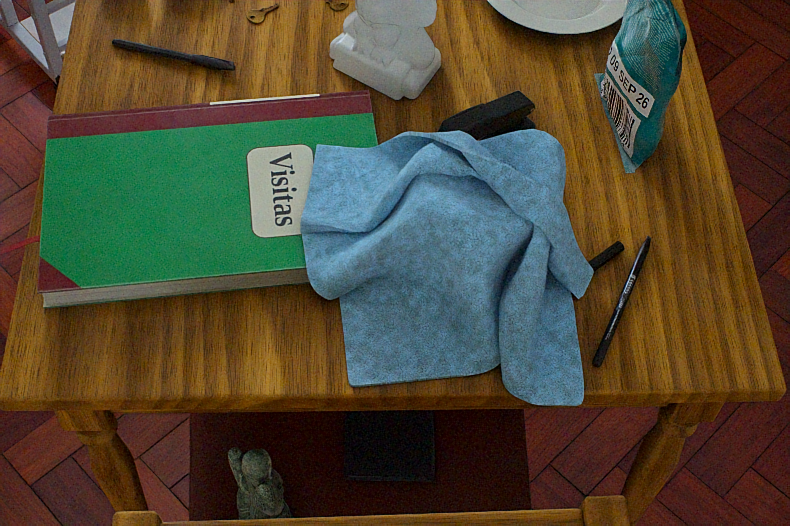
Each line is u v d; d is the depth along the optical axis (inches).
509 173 37.84
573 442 69.83
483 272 37.92
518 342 38.26
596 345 39.99
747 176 83.08
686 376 39.35
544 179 38.25
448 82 47.44
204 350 39.39
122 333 39.69
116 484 47.13
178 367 38.96
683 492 68.05
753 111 87.03
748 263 42.33
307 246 40.63
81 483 67.23
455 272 38.38
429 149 39.34
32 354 39.08
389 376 38.82
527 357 38.37
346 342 39.58
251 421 50.22
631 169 44.88
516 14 49.11
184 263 40.22
